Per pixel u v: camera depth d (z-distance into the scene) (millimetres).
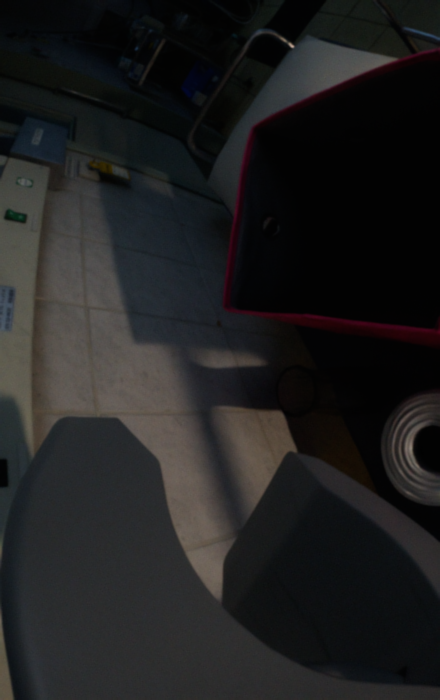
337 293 554
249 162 418
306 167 472
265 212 447
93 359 490
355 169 450
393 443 429
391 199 499
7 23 2165
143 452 68
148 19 2035
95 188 812
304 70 561
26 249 432
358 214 552
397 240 491
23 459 270
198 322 688
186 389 555
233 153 742
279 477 103
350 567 64
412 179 436
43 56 1643
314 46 563
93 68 2029
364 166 434
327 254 530
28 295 387
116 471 57
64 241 616
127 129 1814
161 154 1794
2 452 263
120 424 80
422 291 453
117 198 838
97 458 59
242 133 713
